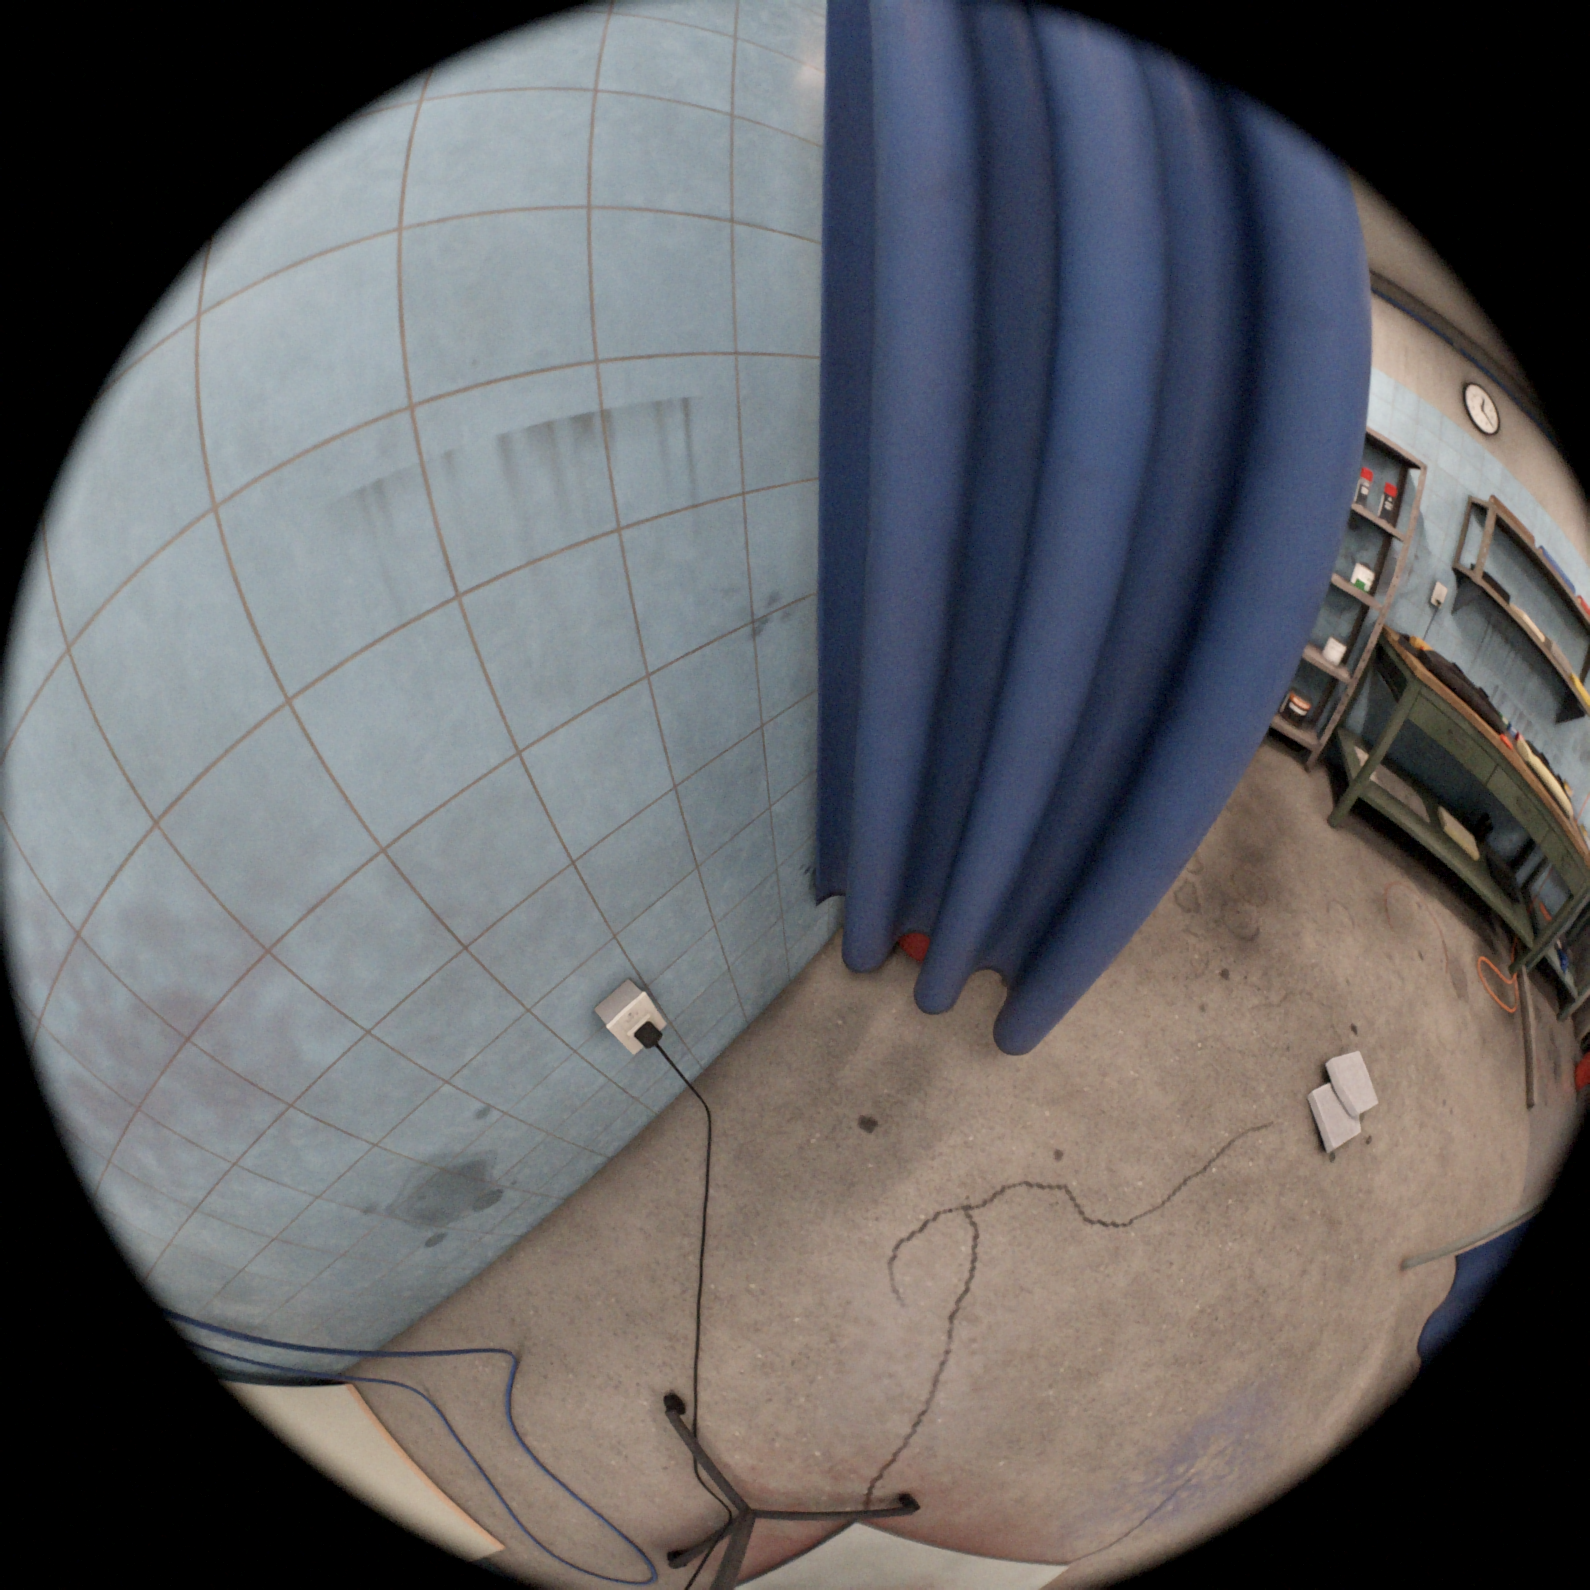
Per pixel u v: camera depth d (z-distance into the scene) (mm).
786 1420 457
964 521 429
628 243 209
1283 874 1348
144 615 83
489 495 271
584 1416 400
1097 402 239
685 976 791
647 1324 602
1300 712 1717
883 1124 942
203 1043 166
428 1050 410
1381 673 1317
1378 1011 887
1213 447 282
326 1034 294
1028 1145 880
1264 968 1105
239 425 88
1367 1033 851
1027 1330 574
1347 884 1277
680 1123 938
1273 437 180
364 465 184
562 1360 499
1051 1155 856
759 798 739
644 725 505
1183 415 283
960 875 627
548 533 325
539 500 304
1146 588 412
